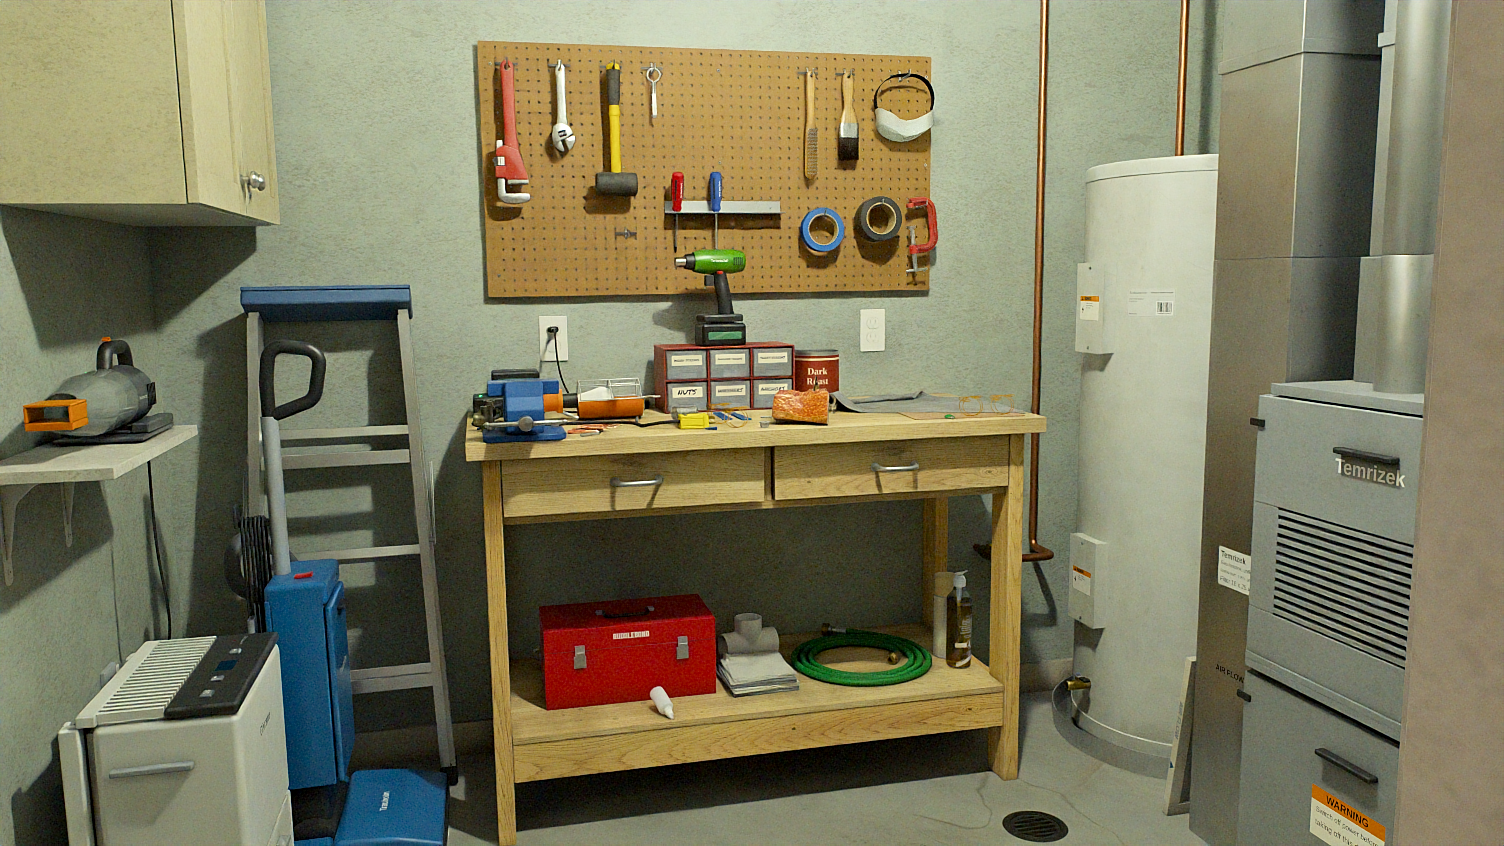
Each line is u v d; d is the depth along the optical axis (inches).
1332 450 72.34
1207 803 92.33
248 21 90.59
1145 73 120.61
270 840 76.28
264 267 102.05
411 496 107.83
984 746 112.27
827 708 99.27
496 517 89.90
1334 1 78.11
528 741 93.10
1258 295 83.56
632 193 105.64
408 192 104.19
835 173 112.79
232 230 101.01
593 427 92.69
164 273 100.13
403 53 102.52
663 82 107.53
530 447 88.07
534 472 90.16
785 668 104.25
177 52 69.20
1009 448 100.22
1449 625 10.07
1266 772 79.95
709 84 108.61
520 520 91.18
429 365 106.65
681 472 93.10
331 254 103.28
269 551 94.83
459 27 103.39
